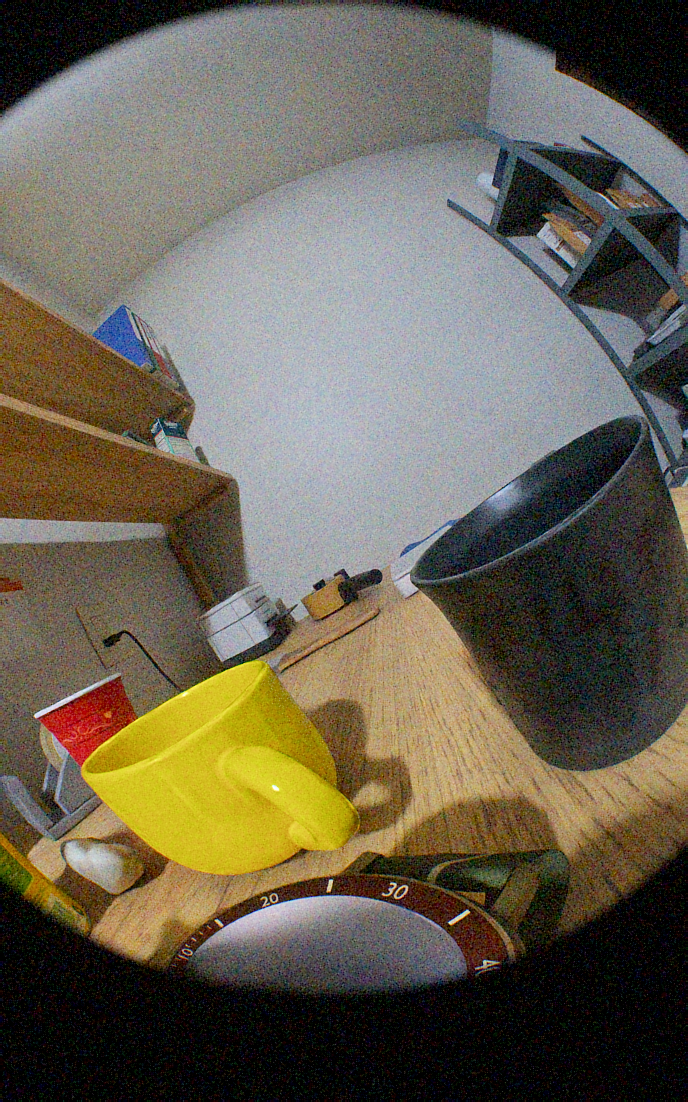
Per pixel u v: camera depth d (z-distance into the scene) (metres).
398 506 0.791
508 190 0.549
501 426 0.762
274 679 0.115
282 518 0.835
